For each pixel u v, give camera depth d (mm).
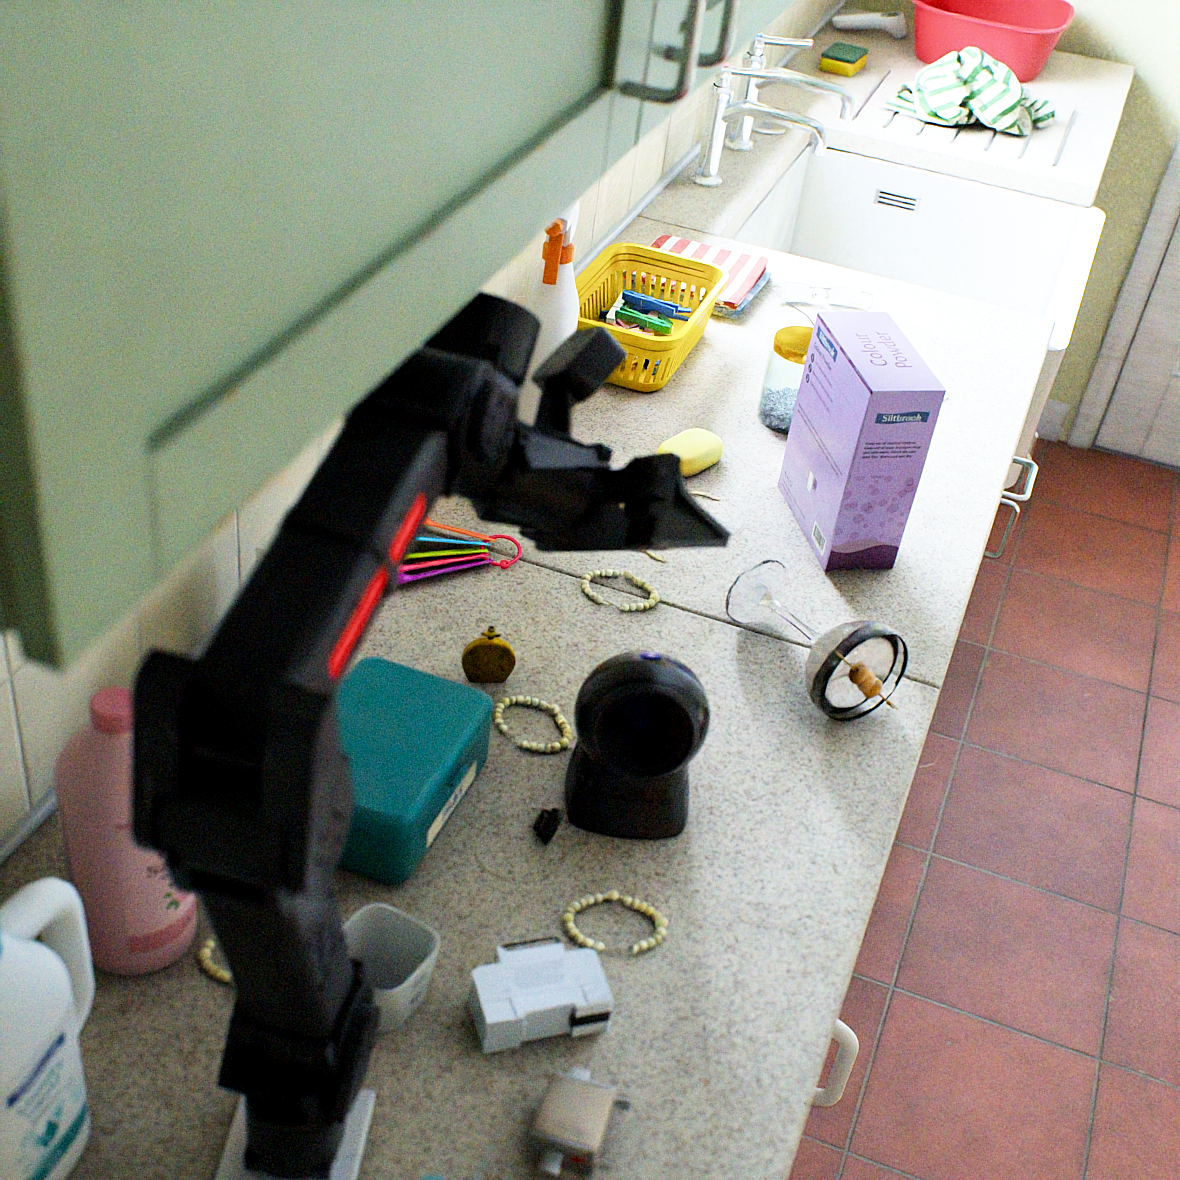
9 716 1103
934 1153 2041
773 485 1679
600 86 925
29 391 473
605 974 1118
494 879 1180
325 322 654
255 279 601
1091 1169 2047
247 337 610
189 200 539
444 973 1103
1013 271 2636
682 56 917
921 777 2632
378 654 1379
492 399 817
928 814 2561
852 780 1312
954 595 1548
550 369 937
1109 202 3289
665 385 1833
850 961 1153
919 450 1480
